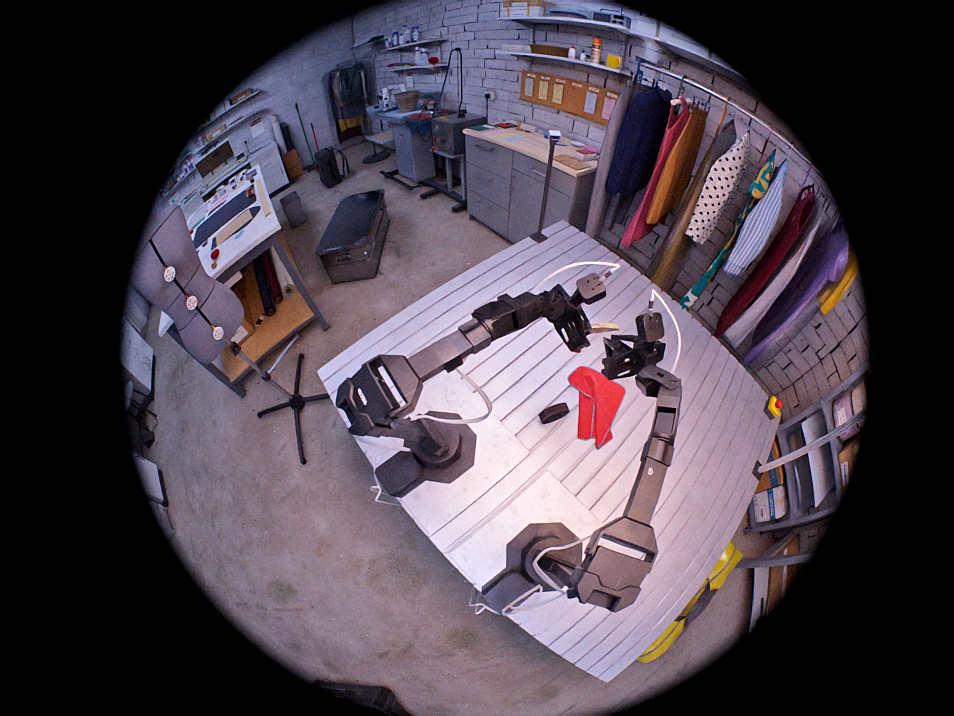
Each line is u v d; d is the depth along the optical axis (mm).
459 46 1519
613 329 692
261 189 1371
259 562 1037
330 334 1844
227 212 1287
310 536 1197
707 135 952
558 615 570
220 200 1463
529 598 601
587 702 683
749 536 1155
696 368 971
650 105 784
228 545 1031
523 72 1440
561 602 591
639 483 367
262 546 1100
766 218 667
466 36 1384
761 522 1111
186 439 1333
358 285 2067
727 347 1670
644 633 511
